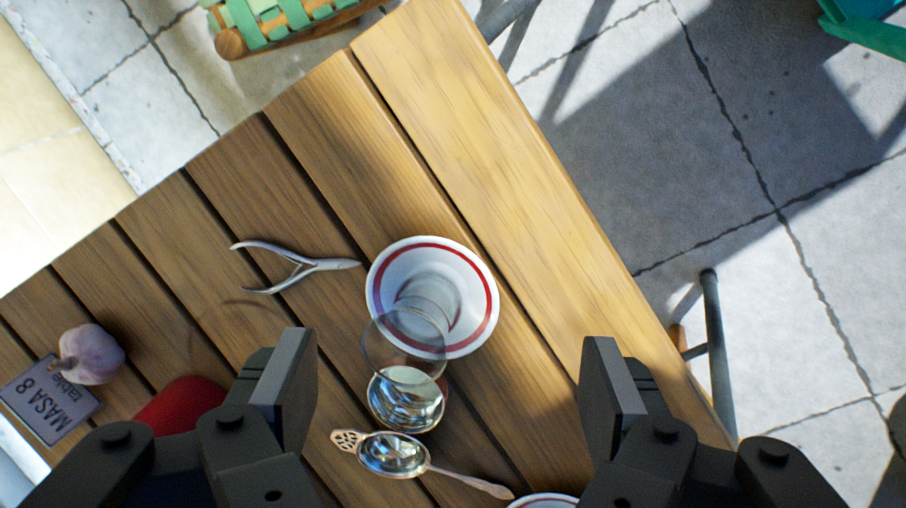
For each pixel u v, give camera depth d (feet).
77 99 4.525
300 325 2.066
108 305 2.151
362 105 1.769
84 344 2.089
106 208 4.418
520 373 1.966
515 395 1.996
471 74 1.689
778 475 0.412
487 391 2.008
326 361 2.089
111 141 4.594
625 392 0.496
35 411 2.172
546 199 1.767
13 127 4.098
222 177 1.917
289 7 2.664
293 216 1.920
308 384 0.555
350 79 1.751
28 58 4.419
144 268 2.077
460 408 2.046
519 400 1.999
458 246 1.792
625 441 0.437
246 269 2.011
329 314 2.013
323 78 1.763
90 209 4.309
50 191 4.119
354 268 1.943
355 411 2.123
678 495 0.400
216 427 0.433
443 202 1.825
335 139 1.816
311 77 1.768
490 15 2.577
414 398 2.056
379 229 1.886
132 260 2.074
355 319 2.003
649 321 1.835
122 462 0.399
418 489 2.188
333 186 1.866
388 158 1.808
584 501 0.360
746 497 0.423
